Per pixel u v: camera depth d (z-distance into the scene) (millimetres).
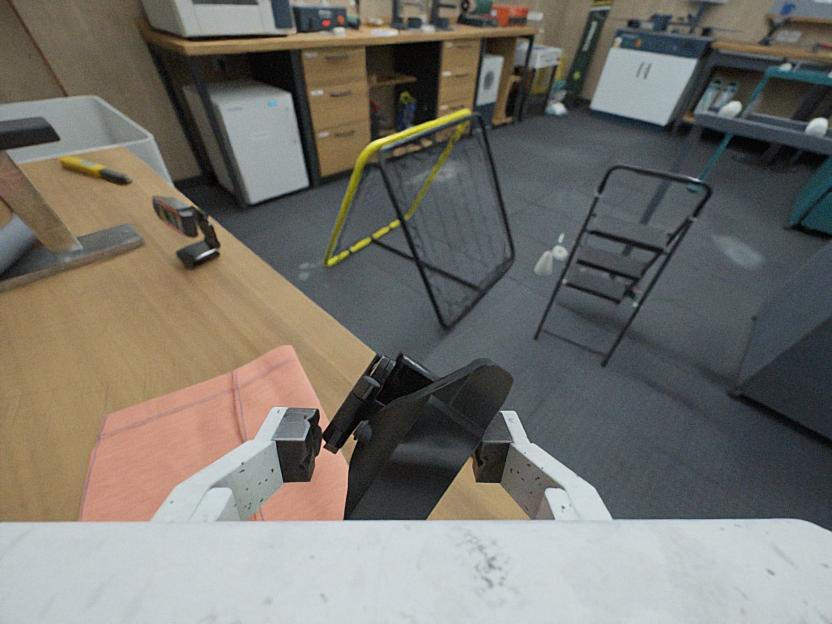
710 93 3903
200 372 334
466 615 53
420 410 93
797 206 2603
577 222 2505
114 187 593
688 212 2725
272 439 96
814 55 3169
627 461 1235
